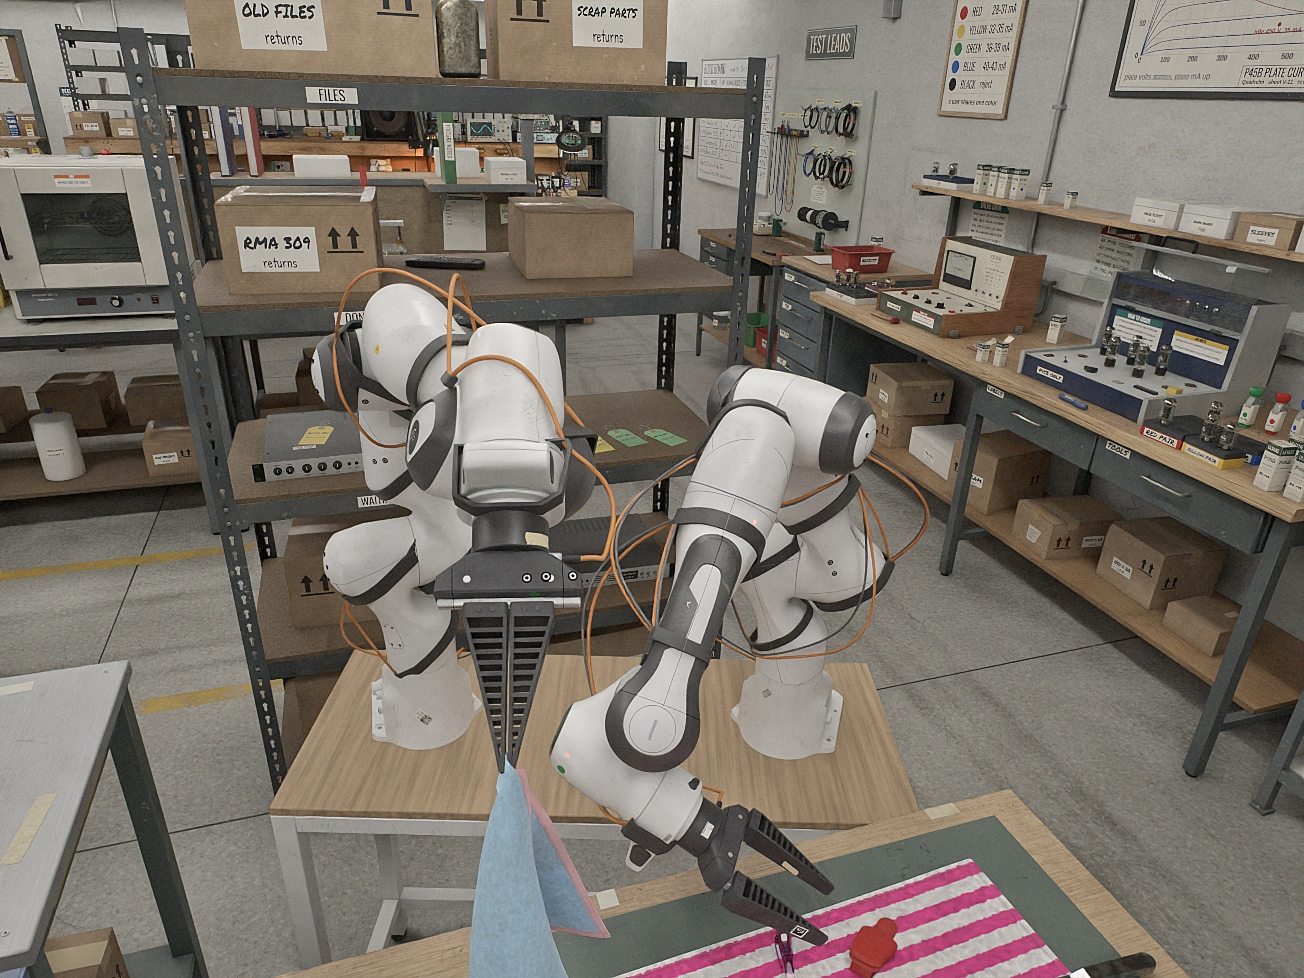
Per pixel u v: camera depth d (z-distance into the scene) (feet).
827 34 17.056
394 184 13.134
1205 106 9.829
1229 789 8.184
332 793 4.367
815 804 4.403
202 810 7.554
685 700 2.963
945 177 13.157
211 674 9.266
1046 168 12.049
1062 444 9.287
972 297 12.291
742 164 6.315
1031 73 12.217
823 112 17.389
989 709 9.146
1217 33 9.564
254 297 5.831
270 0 5.247
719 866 3.141
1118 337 9.419
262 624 7.166
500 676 2.114
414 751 4.658
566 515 2.743
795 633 4.421
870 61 15.823
